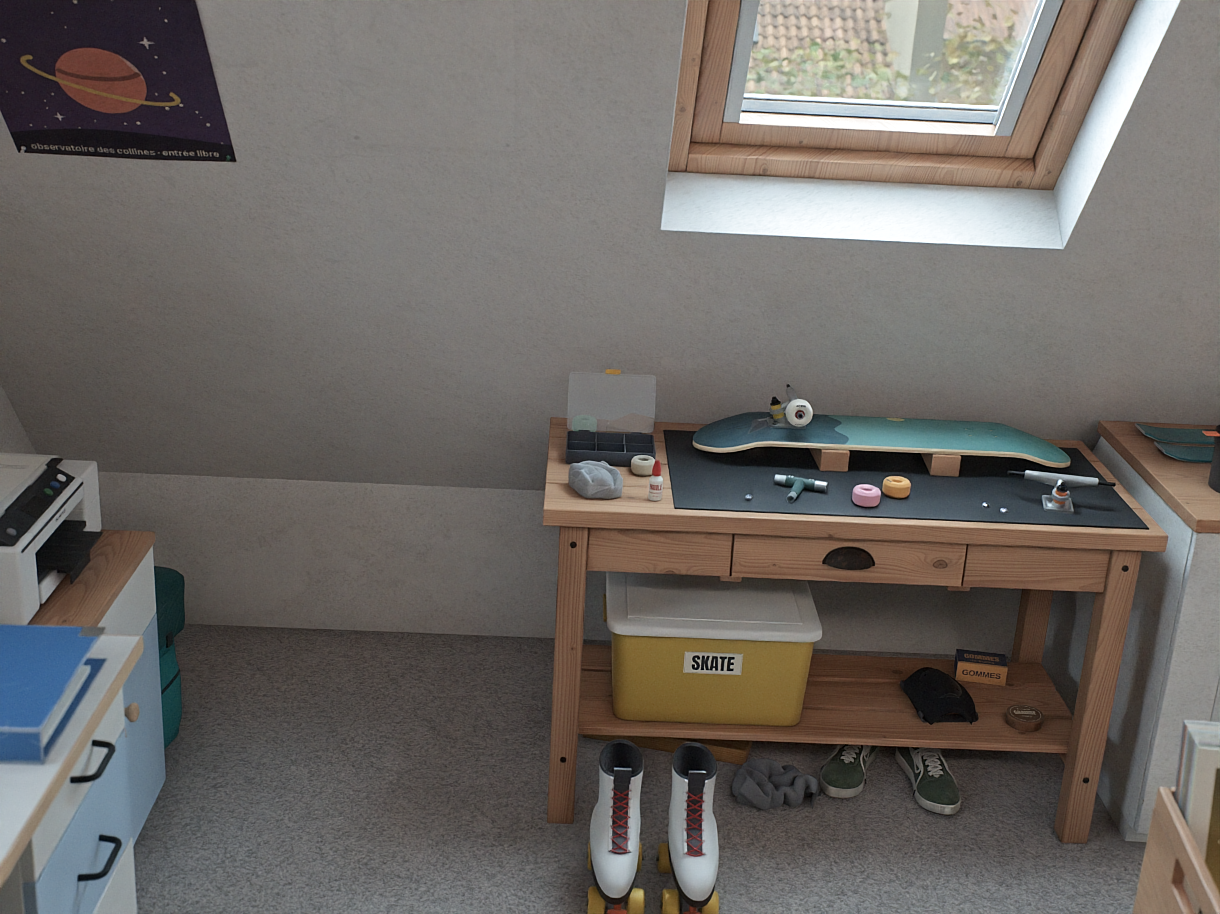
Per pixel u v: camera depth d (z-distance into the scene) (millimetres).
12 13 2523
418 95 2663
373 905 2868
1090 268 3025
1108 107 2760
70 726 2009
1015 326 3190
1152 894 2082
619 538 2940
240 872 2943
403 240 2994
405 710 3556
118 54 2592
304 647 3824
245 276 3100
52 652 2089
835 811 3251
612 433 3200
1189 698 3031
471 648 3866
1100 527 2925
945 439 3167
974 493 3054
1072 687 3556
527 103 2674
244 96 2675
